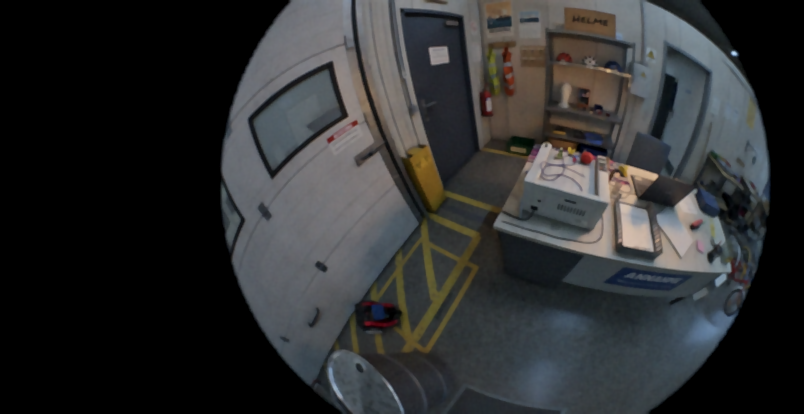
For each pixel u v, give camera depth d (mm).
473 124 2406
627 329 698
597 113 1723
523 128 2623
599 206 568
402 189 1385
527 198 728
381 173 1143
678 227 550
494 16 1558
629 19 858
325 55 422
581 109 1819
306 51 279
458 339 863
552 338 821
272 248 291
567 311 962
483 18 1621
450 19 1293
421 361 562
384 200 1218
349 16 389
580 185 669
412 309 1023
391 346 735
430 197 1681
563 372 586
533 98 2225
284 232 410
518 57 1895
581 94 1787
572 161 798
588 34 1079
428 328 914
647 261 497
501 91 2351
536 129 2536
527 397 460
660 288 583
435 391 364
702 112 921
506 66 1896
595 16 905
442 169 2063
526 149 2466
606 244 610
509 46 1812
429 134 1701
